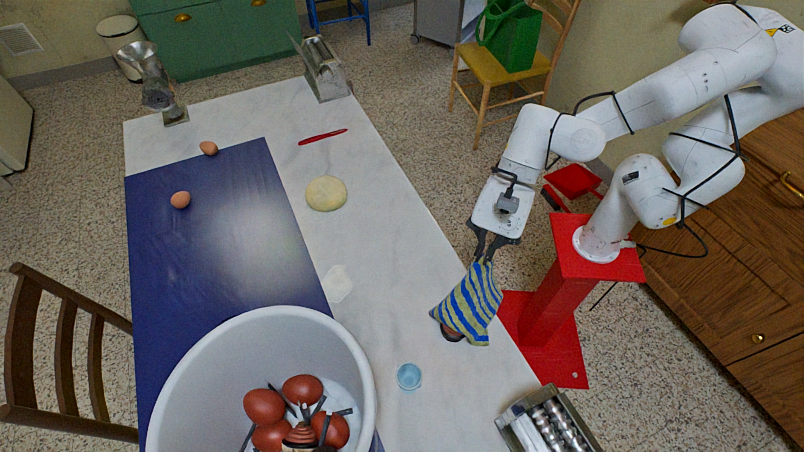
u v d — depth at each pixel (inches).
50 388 60.88
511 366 32.23
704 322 58.56
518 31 72.64
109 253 75.68
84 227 79.43
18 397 28.68
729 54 22.85
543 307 52.94
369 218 41.45
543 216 80.58
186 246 39.37
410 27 126.96
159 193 43.61
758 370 53.12
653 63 66.83
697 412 58.43
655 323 66.74
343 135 49.33
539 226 79.07
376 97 104.82
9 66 102.47
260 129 50.09
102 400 37.29
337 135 49.34
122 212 81.71
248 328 23.78
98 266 73.95
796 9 48.02
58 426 30.64
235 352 24.56
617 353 63.73
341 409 30.05
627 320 67.09
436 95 105.22
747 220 47.68
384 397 30.84
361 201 42.86
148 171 45.65
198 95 105.70
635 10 66.48
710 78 23.25
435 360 32.55
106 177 87.72
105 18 103.69
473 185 85.78
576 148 25.41
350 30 125.99
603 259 41.13
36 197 84.28
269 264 38.08
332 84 51.71
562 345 64.06
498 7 75.55
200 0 94.60
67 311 37.80
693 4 58.13
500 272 72.79
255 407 26.31
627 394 59.98
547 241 76.88
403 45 120.41
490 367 32.19
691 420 57.79
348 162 46.46
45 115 100.91
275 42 109.58
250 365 26.46
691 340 64.96
